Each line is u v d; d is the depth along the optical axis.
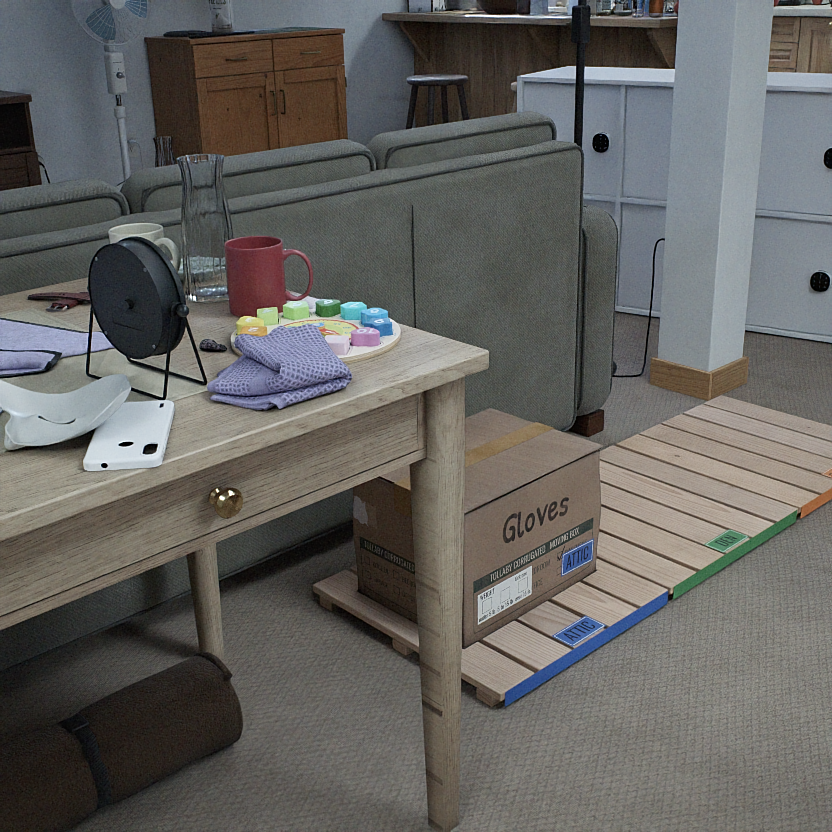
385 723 1.919
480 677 1.971
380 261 2.302
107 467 1.096
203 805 1.742
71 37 5.192
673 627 2.172
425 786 1.770
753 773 1.780
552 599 2.208
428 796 1.668
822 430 2.953
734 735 1.868
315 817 1.711
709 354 3.238
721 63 2.962
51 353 1.401
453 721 1.607
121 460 1.096
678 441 2.908
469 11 6.167
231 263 1.544
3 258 1.773
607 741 1.861
